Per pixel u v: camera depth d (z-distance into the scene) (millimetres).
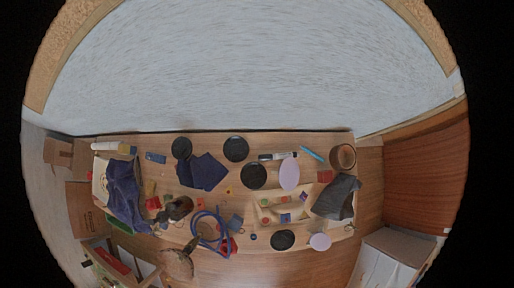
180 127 413
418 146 466
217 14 79
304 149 393
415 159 490
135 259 769
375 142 957
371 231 741
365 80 140
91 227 576
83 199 604
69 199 425
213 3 68
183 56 125
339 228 329
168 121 349
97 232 624
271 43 112
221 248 293
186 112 291
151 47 101
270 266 772
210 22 86
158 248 827
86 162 598
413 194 442
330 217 303
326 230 333
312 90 195
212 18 82
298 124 379
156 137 440
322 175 346
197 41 107
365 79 138
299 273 726
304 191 367
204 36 102
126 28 66
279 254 799
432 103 101
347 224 327
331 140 405
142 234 860
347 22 67
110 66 104
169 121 349
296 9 70
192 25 87
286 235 338
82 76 92
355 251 711
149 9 58
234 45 116
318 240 281
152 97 208
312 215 342
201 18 81
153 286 670
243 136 424
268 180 388
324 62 128
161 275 735
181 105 253
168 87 184
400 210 540
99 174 407
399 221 504
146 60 117
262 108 277
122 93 174
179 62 134
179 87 188
